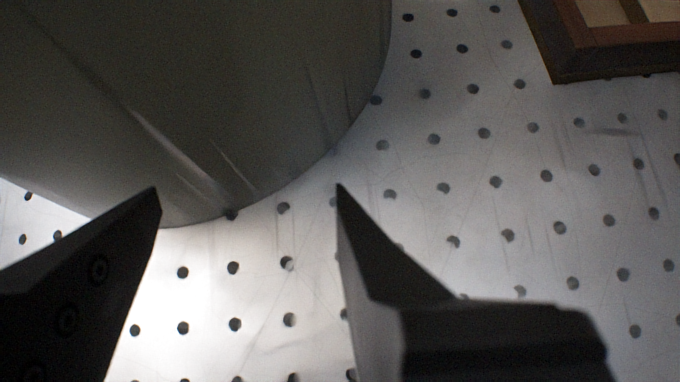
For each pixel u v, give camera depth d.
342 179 0.198
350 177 0.197
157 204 0.126
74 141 0.110
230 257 0.190
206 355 0.177
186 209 0.177
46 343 0.079
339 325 0.176
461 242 0.183
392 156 0.199
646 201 0.180
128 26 0.084
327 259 0.186
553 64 0.198
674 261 0.170
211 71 0.111
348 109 0.190
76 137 0.109
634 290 0.168
